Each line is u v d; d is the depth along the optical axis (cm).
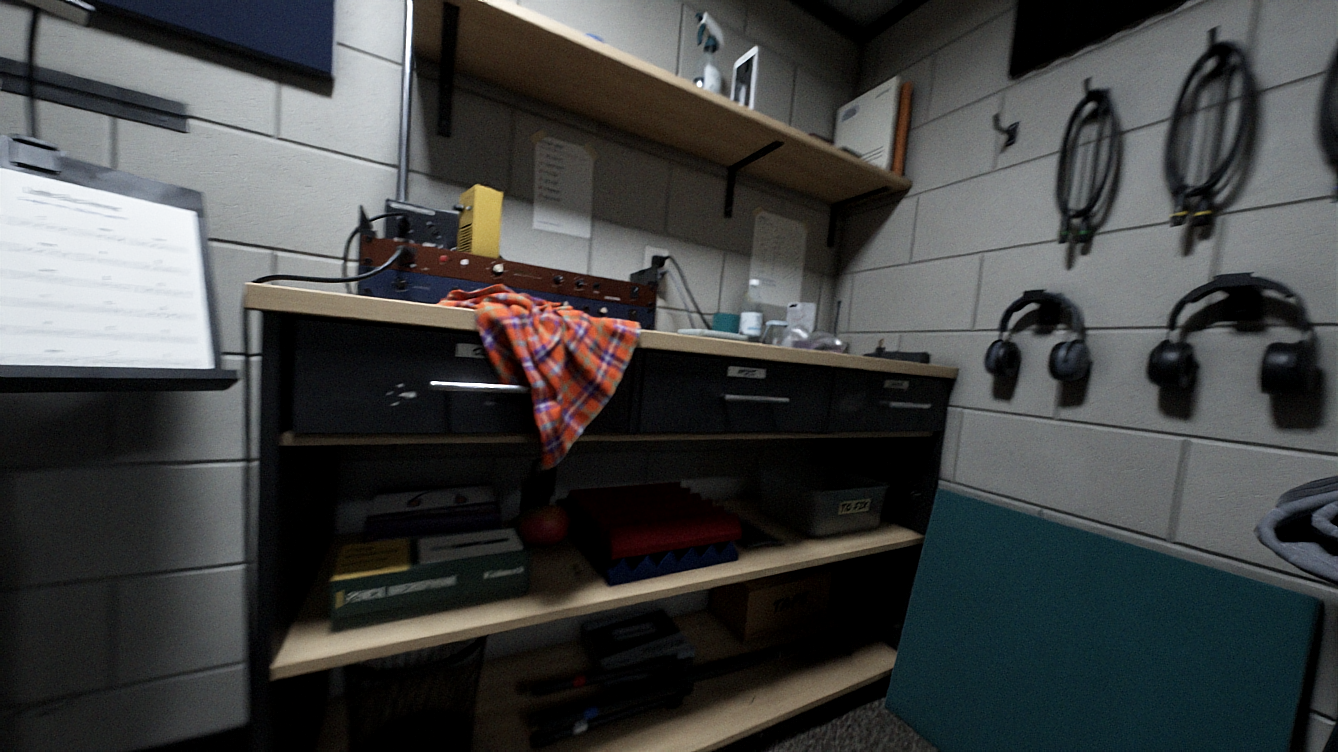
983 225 115.6
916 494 126.1
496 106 100.0
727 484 142.5
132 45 73.3
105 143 73.0
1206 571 78.8
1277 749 68.9
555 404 63.3
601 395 69.7
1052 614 94.7
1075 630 91.1
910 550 127.0
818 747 104.6
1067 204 95.4
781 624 133.8
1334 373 70.0
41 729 76.1
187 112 77.1
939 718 107.5
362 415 57.3
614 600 78.1
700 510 99.7
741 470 144.7
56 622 75.7
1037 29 103.9
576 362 66.9
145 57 74.1
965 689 104.5
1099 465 93.8
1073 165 94.8
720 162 127.7
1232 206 79.6
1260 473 75.8
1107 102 91.0
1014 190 109.7
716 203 130.1
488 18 79.2
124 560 78.8
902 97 132.5
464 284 73.0
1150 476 87.2
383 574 65.0
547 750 87.6
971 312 117.2
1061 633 92.8
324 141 86.3
